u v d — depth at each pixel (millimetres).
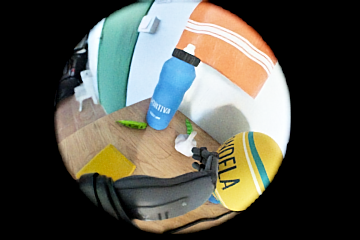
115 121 199
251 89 125
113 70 523
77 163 85
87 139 130
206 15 105
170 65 133
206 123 311
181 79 141
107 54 500
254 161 75
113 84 598
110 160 117
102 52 544
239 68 127
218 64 144
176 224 78
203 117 308
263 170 56
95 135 148
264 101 163
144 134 213
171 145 223
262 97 164
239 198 60
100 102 1083
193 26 137
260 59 89
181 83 147
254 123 205
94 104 1049
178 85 149
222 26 99
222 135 291
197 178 53
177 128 276
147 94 416
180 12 161
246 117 217
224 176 98
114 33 359
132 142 184
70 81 677
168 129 258
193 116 330
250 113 205
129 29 293
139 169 148
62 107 642
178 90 159
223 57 131
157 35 251
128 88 488
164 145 214
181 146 192
